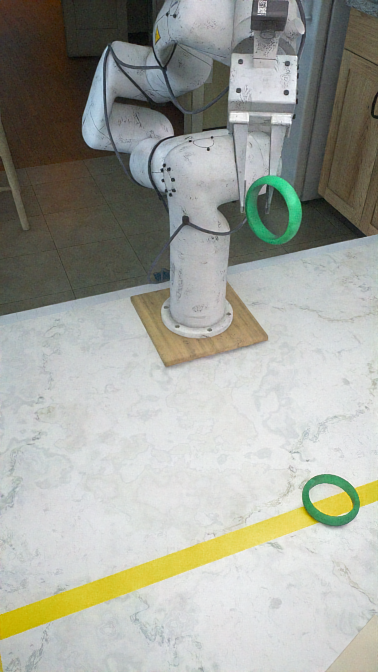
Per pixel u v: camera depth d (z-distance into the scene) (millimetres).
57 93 3890
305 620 654
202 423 865
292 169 2650
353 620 655
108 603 664
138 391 911
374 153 2241
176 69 870
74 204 2779
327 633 644
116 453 821
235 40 672
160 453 823
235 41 672
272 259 1197
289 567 700
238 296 1077
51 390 910
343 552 715
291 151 2623
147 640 635
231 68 651
